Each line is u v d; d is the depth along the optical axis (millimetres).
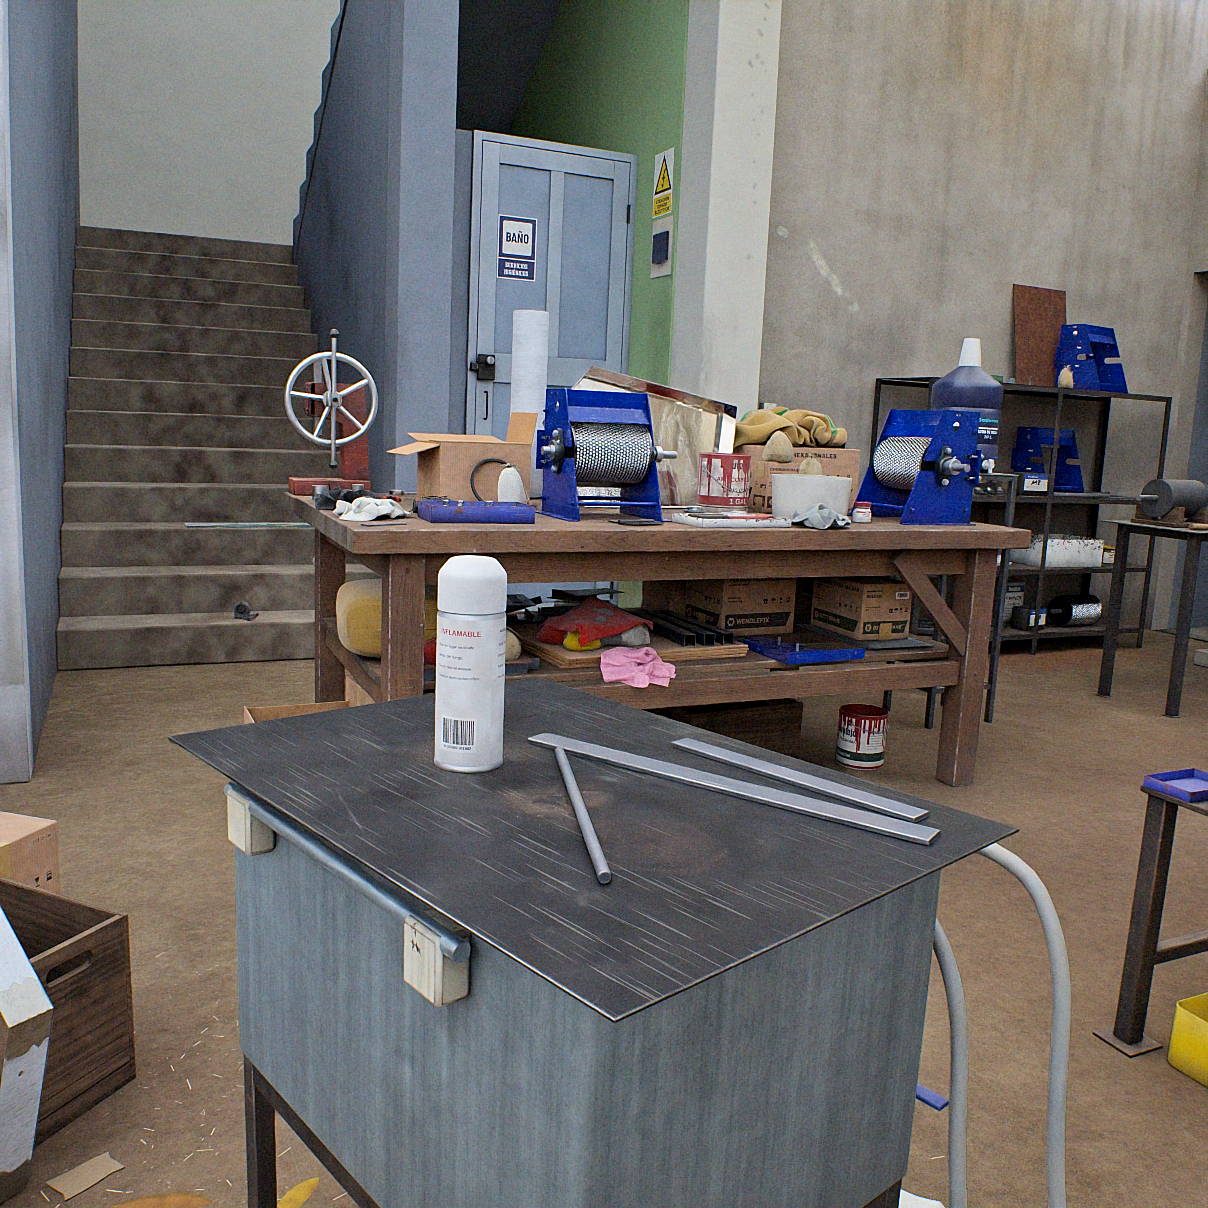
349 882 848
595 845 817
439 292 4837
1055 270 5970
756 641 3516
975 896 2663
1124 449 6424
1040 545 5734
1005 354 5920
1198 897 2700
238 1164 1588
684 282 4996
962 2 5424
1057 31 5703
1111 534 6498
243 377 6534
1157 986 2240
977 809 3297
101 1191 1513
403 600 2637
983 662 3459
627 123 5476
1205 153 6247
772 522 3052
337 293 6336
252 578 5021
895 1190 987
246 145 8551
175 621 4718
